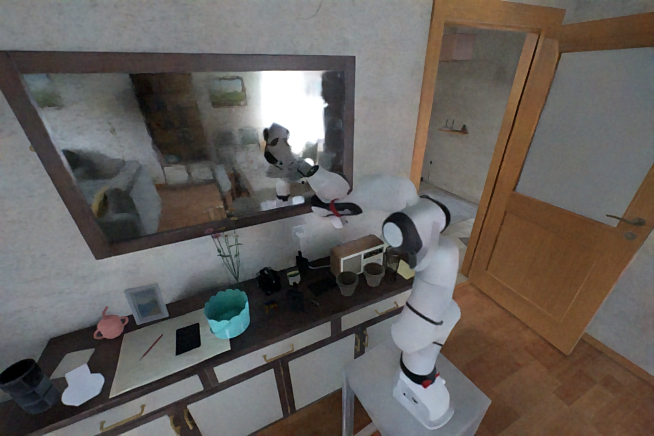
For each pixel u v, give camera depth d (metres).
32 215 0.980
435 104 4.543
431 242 0.679
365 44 1.231
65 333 1.211
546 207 1.863
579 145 1.634
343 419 1.240
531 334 2.113
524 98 1.889
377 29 1.225
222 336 1.141
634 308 1.762
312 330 1.262
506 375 1.830
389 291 1.391
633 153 1.428
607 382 1.779
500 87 3.523
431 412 0.870
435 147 4.751
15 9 0.764
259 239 1.435
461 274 2.756
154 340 1.149
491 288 2.426
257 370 1.222
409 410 0.916
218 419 1.247
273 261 1.538
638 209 1.443
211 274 1.402
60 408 0.919
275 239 1.479
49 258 1.060
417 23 1.295
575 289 1.808
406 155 1.624
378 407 0.930
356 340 1.468
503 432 1.540
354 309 1.310
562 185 1.760
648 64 1.317
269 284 1.344
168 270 1.292
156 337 1.162
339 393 1.742
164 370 1.029
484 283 2.487
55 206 0.997
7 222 0.958
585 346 2.014
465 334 2.122
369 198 0.806
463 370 1.865
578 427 1.556
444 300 0.727
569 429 1.548
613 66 1.430
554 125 1.732
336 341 1.386
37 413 0.906
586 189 1.647
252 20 1.011
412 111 1.504
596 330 1.983
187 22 0.934
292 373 1.340
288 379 1.354
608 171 1.536
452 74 4.123
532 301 2.104
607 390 1.734
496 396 1.712
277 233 1.468
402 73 1.376
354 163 1.487
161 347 1.118
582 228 1.694
